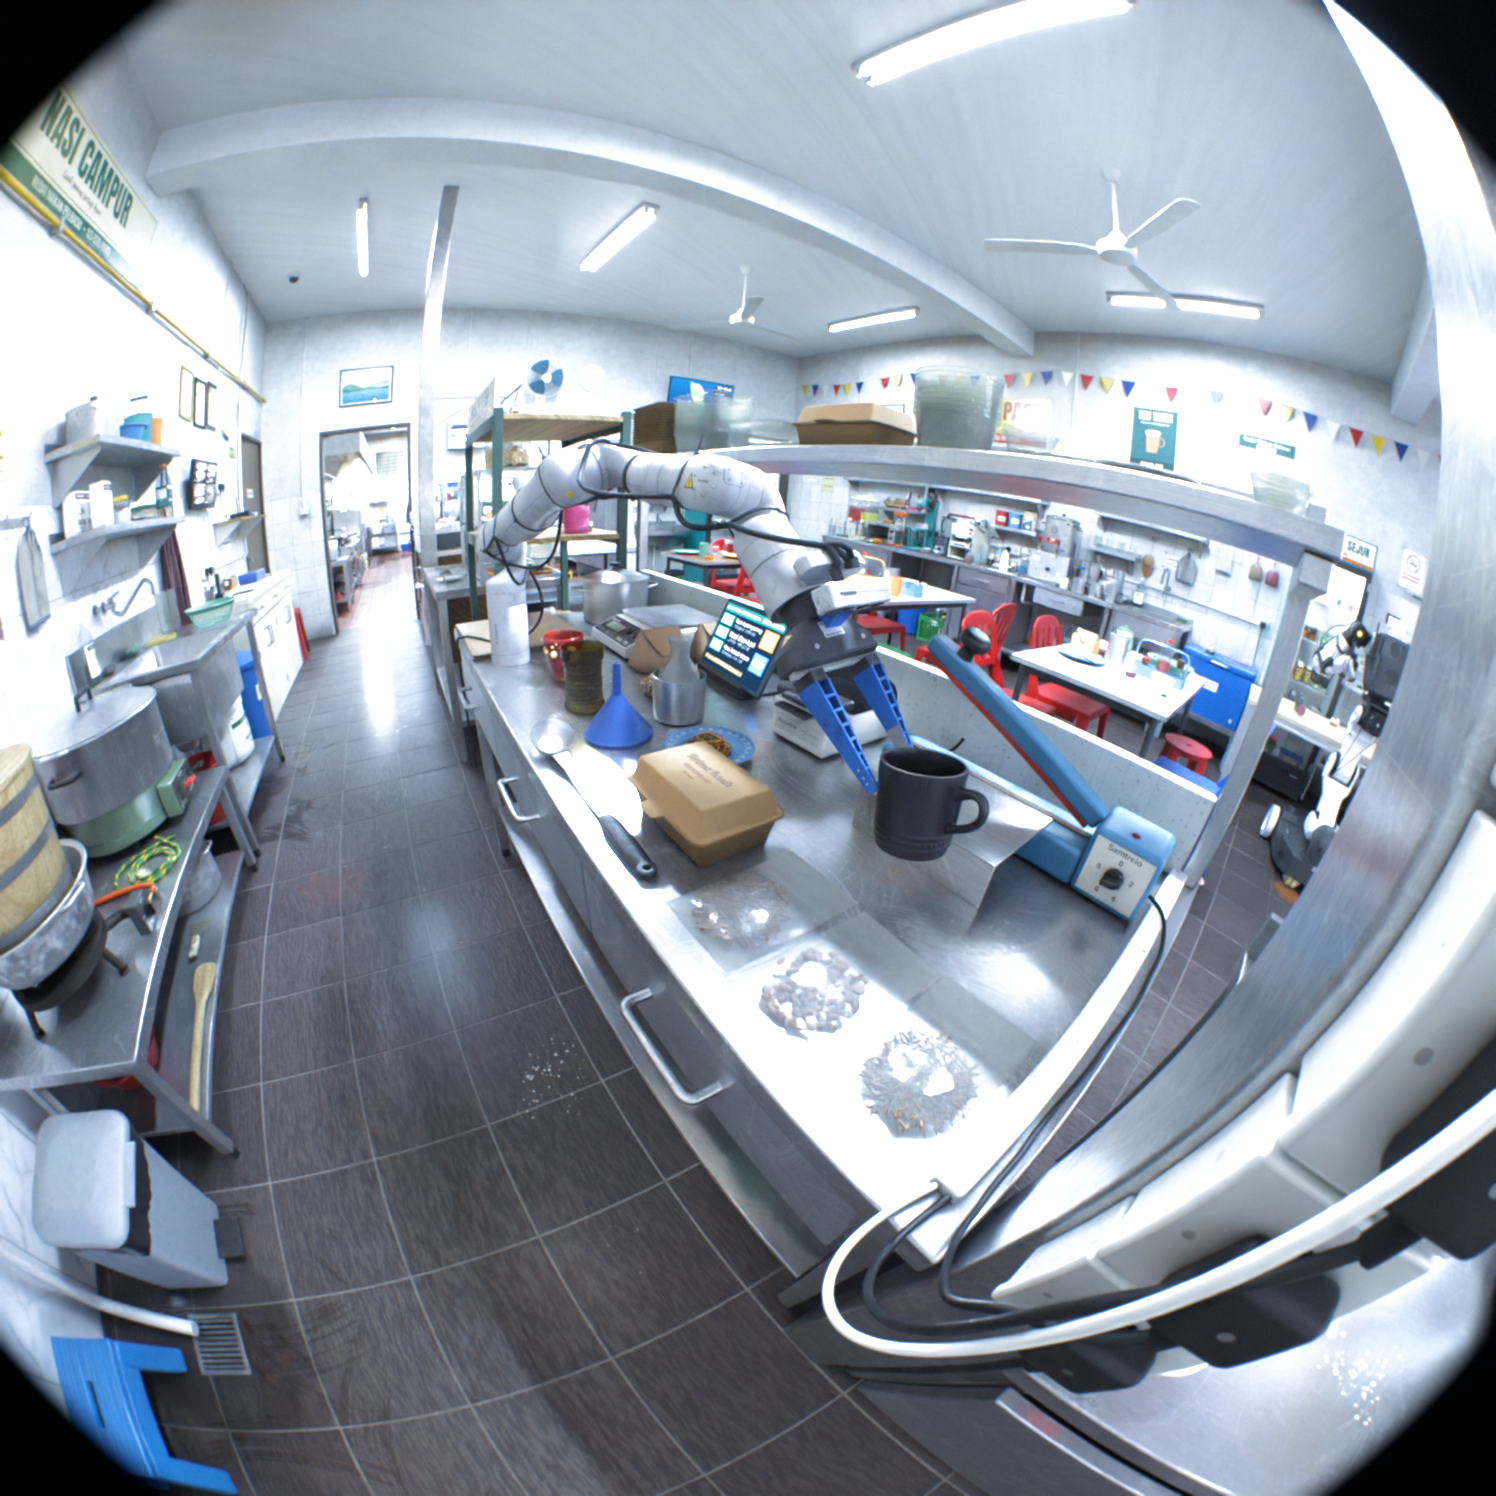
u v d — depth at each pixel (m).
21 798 0.350
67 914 0.426
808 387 6.165
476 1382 0.399
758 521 0.538
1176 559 3.345
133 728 0.837
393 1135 0.845
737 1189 0.719
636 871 0.557
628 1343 0.545
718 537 6.674
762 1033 0.395
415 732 2.649
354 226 1.739
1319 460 2.031
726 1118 0.464
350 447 4.541
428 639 2.503
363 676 3.407
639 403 5.328
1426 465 1.233
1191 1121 0.105
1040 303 2.978
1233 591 2.998
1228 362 2.331
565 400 4.854
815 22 0.657
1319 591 0.245
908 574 5.525
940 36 0.596
